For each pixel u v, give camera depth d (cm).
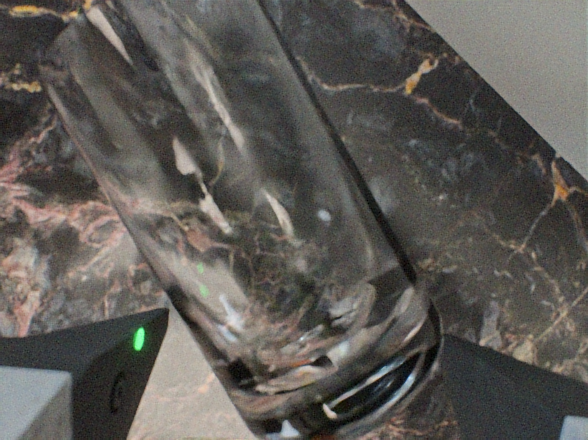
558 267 17.2
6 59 16.8
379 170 17.0
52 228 17.2
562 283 17.3
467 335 17.4
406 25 16.6
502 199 17.1
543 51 12.9
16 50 16.7
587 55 11.7
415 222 17.1
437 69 16.7
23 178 17.0
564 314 17.3
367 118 16.9
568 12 11.0
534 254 17.2
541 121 16.1
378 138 16.9
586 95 13.0
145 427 17.7
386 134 16.9
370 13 16.6
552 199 17.1
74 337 9.7
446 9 15.0
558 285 17.3
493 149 16.9
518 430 8.9
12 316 17.4
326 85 16.8
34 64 16.8
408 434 17.7
